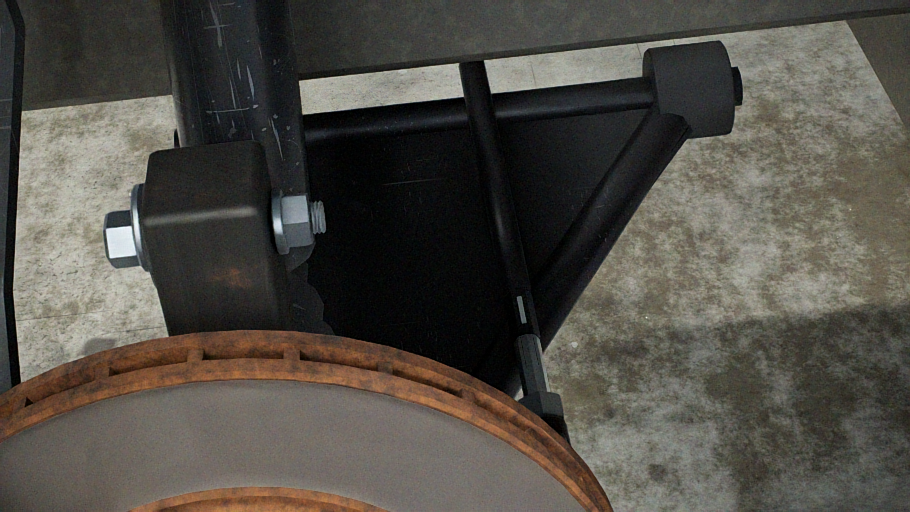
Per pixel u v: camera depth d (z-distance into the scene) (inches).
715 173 104.92
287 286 23.11
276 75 22.19
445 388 20.28
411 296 32.68
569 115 35.23
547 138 34.93
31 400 19.90
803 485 82.49
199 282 21.23
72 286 100.80
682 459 84.65
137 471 20.07
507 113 35.14
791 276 95.93
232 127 22.25
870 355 89.87
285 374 19.19
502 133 35.09
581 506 21.06
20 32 23.95
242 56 21.71
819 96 111.19
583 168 34.39
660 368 90.41
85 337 96.68
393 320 32.36
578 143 34.81
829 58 115.01
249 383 19.28
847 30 117.88
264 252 21.05
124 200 107.89
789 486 82.52
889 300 93.48
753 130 108.53
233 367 19.17
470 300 32.55
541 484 20.76
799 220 100.21
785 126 108.60
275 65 22.11
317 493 20.53
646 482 83.54
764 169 104.84
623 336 92.83
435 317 32.35
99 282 100.91
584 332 93.39
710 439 85.65
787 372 89.31
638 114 35.20
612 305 95.12
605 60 117.25
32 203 108.49
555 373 90.78
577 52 118.47
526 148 34.80
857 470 83.02
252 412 19.58
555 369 91.04
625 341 92.47
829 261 96.77
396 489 20.61
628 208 33.54
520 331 30.79
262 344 19.60
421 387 19.72
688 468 84.10
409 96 115.47
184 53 21.80
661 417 87.28
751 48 116.95
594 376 90.32
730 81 34.57
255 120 22.27
